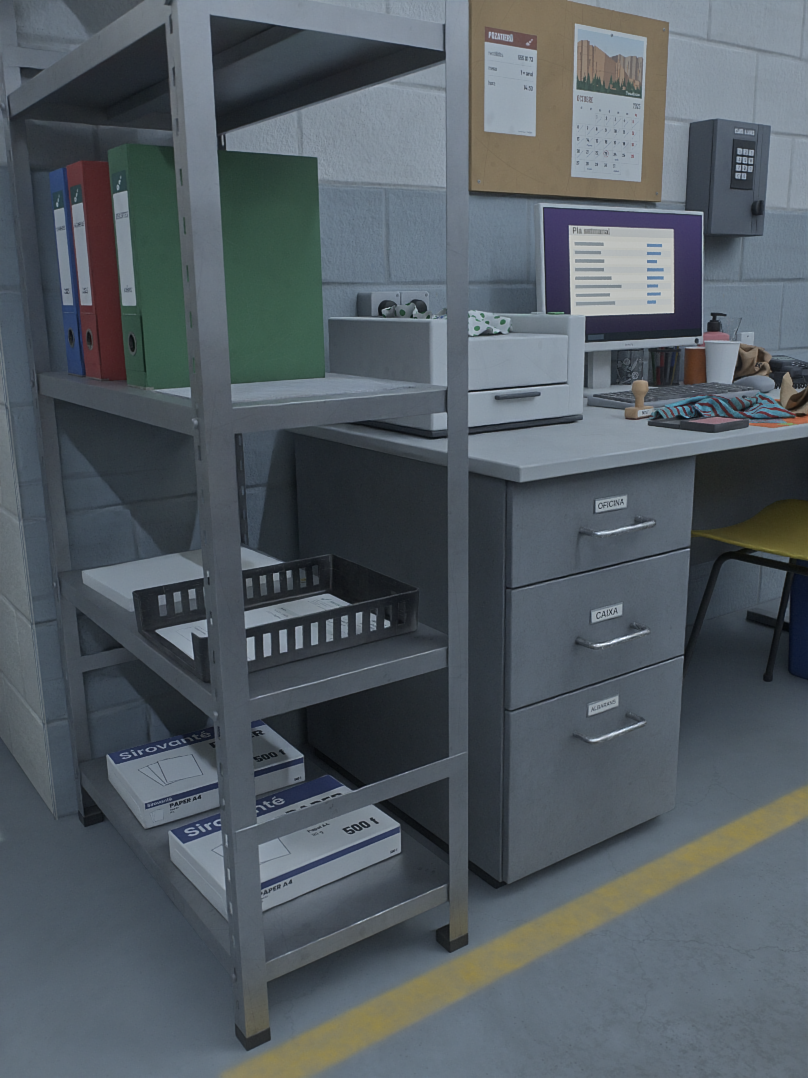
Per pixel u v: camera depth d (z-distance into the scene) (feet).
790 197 9.214
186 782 5.510
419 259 6.961
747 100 8.605
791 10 8.706
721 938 4.992
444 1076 4.138
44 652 5.961
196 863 4.759
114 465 5.983
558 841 5.455
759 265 9.142
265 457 6.568
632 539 5.311
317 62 4.458
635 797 5.781
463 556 4.445
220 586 3.766
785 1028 4.376
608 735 5.291
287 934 4.458
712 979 4.696
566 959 4.854
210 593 3.807
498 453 4.979
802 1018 4.434
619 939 4.998
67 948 4.987
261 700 3.990
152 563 5.717
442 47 3.875
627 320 7.453
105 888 5.491
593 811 5.580
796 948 4.906
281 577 5.163
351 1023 4.448
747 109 8.628
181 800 5.429
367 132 6.526
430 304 7.092
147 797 5.351
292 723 7.119
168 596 4.813
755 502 8.218
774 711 7.657
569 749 5.354
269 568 5.113
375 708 6.148
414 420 5.567
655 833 5.968
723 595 9.835
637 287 7.469
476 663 5.190
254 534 6.634
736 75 8.462
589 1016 4.469
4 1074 4.178
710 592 7.036
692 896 5.342
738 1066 4.166
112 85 4.873
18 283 5.463
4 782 6.710
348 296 6.689
